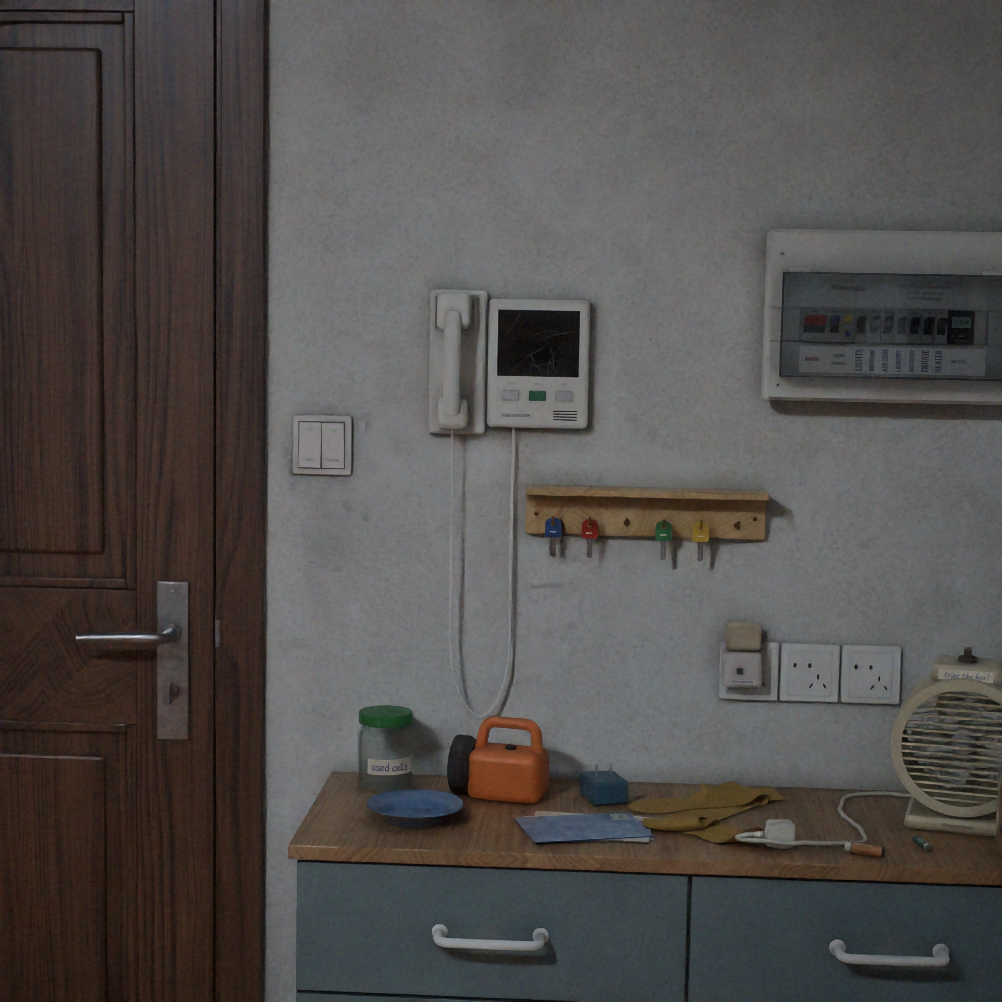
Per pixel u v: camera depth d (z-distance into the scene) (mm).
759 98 2424
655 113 2435
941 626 2488
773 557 2491
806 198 2435
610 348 2474
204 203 2486
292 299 2493
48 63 2483
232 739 2553
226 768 2558
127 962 2627
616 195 2450
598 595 2512
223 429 2505
